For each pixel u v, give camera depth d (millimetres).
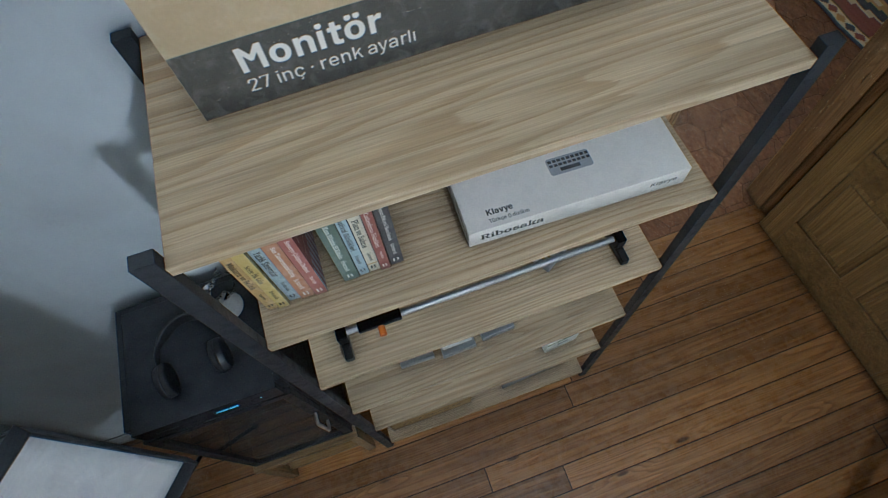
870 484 2136
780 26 726
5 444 749
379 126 687
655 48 720
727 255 2608
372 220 813
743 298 2509
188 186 662
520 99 694
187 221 640
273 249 785
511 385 2295
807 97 3003
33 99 825
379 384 1574
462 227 989
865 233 2094
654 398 2334
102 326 1470
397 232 1002
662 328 2468
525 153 659
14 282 1183
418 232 999
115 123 916
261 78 678
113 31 777
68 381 1684
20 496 805
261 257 798
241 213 641
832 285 2346
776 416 2272
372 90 714
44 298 1271
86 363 1622
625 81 698
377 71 728
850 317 2310
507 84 706
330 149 675
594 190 961
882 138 1884
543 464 2242
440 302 1247
